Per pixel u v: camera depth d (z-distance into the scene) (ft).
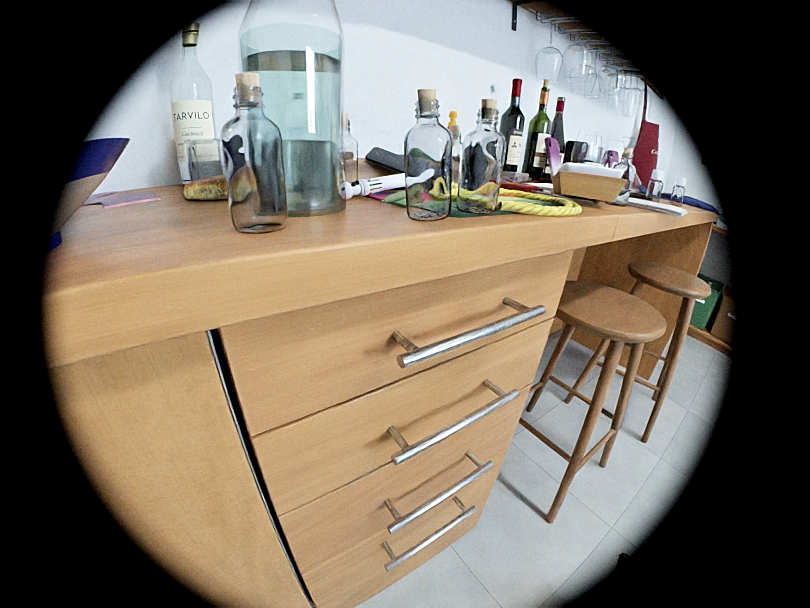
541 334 1.514
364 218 0.857
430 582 2.330
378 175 1.497
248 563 1.039
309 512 1.095
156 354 0.588
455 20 2.402
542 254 1.031
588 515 2.814
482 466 1.529
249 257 0.527
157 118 1.679
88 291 0.404
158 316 0.479
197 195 1.122
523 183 1.756
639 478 3.143
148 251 0.544
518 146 2.905
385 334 0.919
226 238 0.629
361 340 0.877
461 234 0.780
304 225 0.753
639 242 4.506
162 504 0.731
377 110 2.428
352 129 2.391
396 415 1.124
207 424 0.717
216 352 0.734
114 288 0.425
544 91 2.859
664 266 3.694
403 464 1.308
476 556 2.526
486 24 2.565
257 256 0.534
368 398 0.999
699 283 3.185
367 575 1.706
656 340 4.564
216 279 0.509
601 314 2.337
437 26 2.352
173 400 0.645
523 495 3.070
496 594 2.214
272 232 0.681
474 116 2.955
